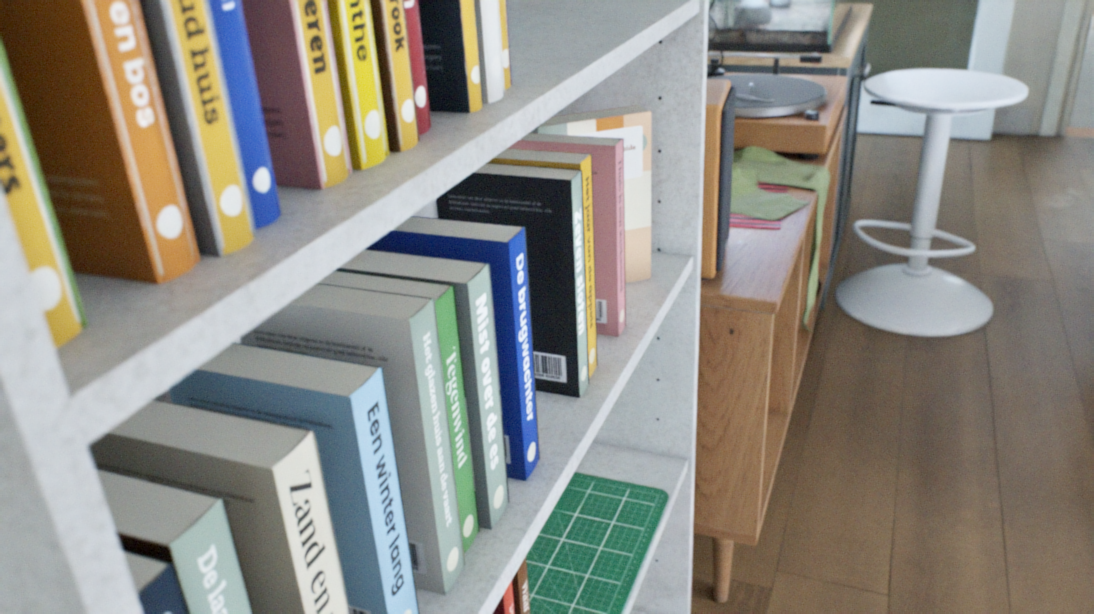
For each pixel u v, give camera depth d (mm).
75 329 311
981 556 1615
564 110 1101
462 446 628
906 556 1624
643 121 979
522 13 927
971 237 2907
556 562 1081
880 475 1836
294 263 368
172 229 347
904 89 2281
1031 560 1600
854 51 2178
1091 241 2832
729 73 2092
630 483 1211
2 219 238
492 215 785
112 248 347
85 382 281
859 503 1761
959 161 3598
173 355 311
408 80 488
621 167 875
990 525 1686
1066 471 1818
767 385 1252
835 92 1881
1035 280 2604
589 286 832
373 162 472
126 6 315
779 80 1909
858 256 2817
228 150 363
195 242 362
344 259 402
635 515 1151
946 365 2207
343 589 495
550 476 732
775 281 1247
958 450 1898
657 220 1119
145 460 454
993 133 3916
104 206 339
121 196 333
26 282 247
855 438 1954
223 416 465
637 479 1222
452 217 802
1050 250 2786
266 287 353
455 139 511
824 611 1517
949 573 1581
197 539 383
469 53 550
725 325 1235
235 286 342
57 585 281
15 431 252
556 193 753
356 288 569
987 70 3704
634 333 945
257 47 419
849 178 2915
